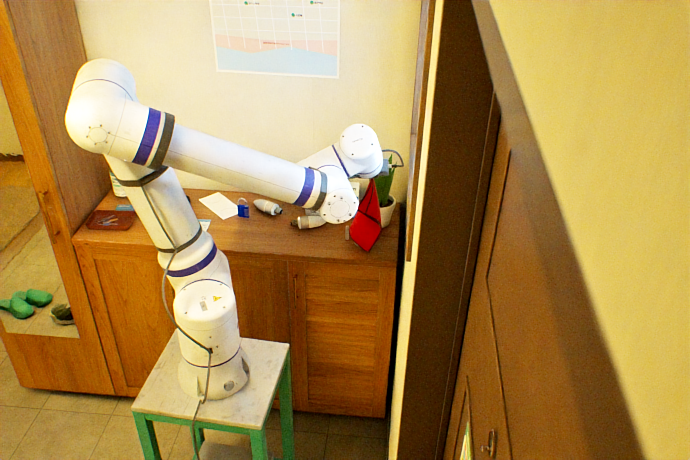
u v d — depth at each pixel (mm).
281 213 2240
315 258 2072
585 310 159
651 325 119
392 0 1961
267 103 2192
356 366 2366
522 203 758
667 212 116
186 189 2396
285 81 2141
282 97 2175
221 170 1417
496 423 825
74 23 2044
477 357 1030
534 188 226
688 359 104
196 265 1685
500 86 321
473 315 1111
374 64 2081
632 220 132
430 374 1305
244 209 2226
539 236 214
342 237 2162
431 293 1182
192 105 2220
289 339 2304
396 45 2040
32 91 1843
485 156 998
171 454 2460
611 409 136
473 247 1099
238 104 2203
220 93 2185
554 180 199
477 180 1037
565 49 197
